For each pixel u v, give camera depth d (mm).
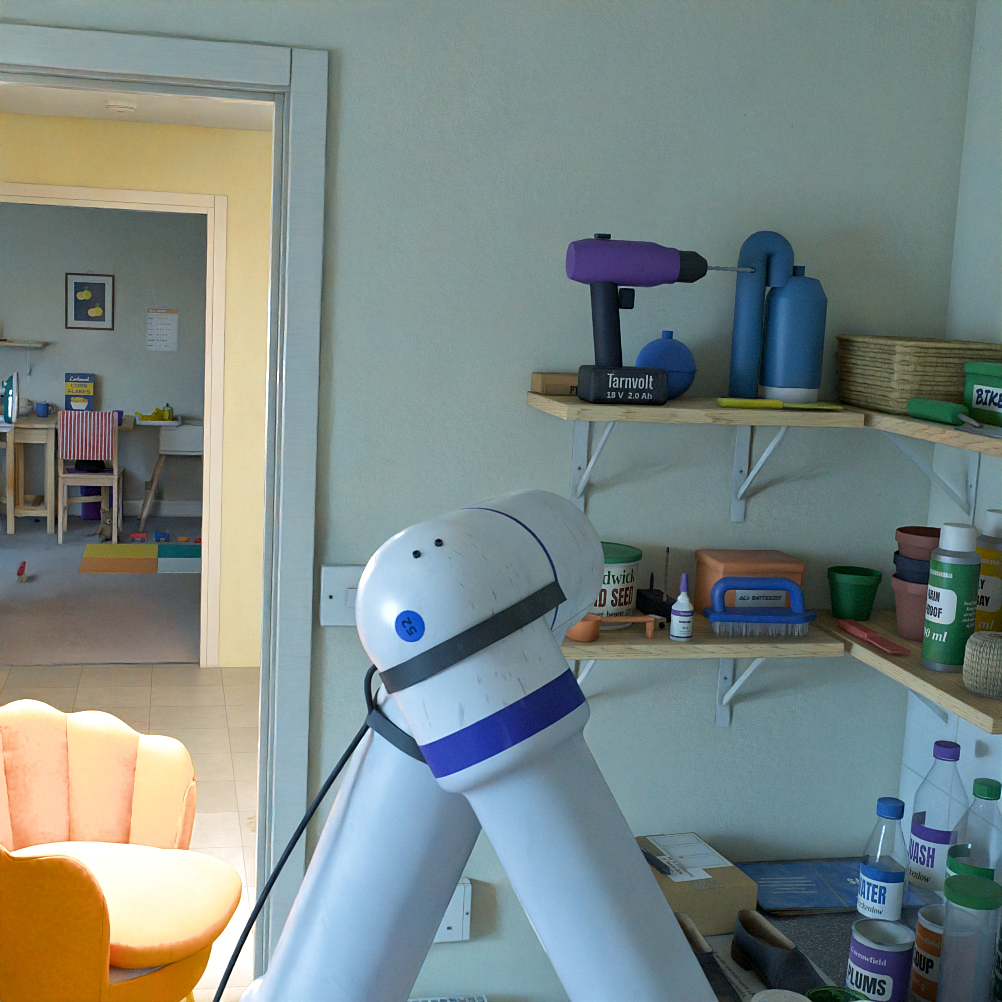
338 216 1972
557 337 2068
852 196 2133
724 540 2176
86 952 2812
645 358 2015
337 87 1945
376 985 1262
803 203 2118
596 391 1893
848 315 2162
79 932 2788
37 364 10158
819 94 2097
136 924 2928
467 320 2035
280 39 1919
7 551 8971
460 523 1075
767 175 2099
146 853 3252
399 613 1029
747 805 2256
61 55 1848
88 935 2797
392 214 1988
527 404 2065
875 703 2277
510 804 1037
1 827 3316
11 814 3357
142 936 2902
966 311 2144
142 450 10412
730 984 1796
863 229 2145
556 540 1165
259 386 6428
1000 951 1838
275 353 2010
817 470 2191
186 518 10477
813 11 2075
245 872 4347
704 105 2061
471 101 1987
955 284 2175
